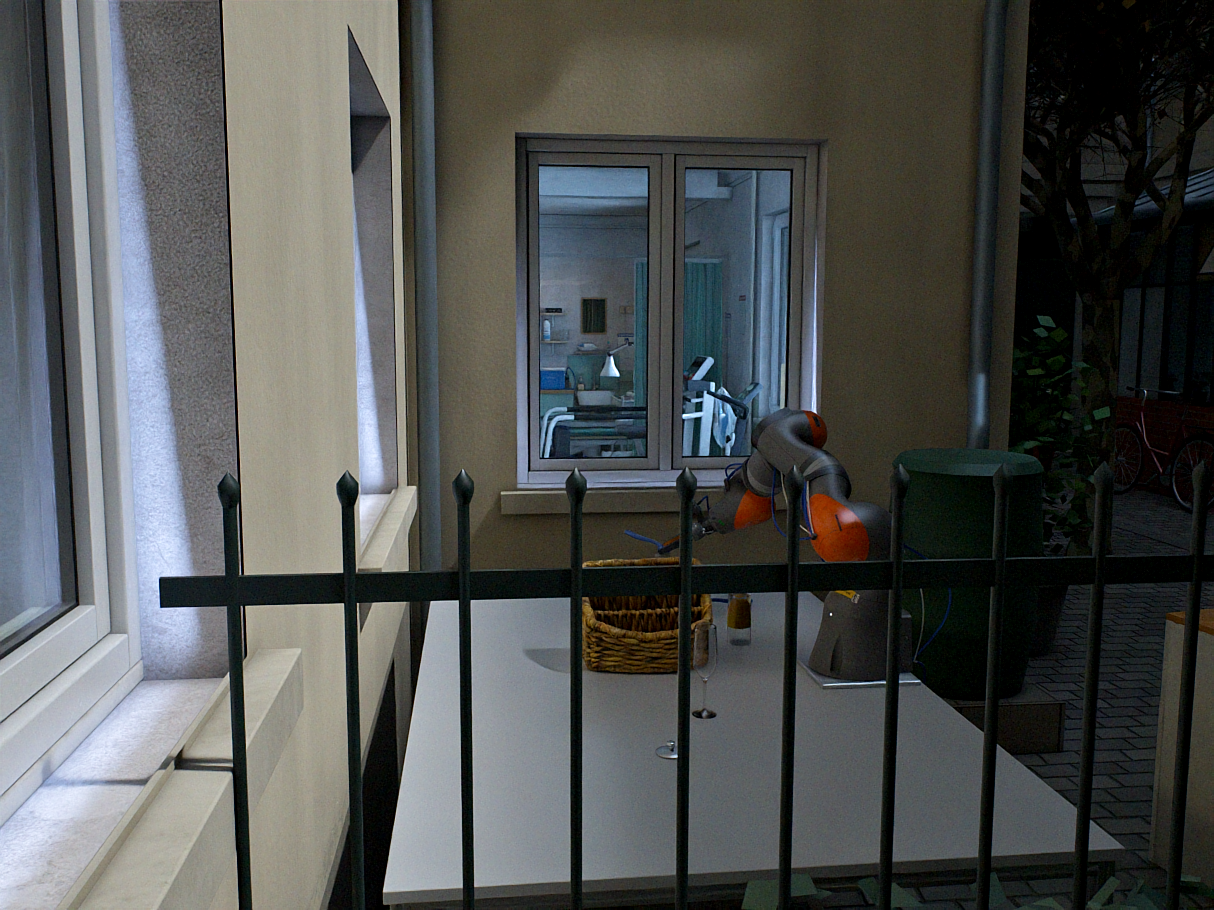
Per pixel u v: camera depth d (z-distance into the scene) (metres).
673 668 2.869
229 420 1.403
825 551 2.780
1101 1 6.017
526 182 4.587
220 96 1.355
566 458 4.710
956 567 1.164
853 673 2.779
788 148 4.618
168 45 1.341
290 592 1.087
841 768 2.264
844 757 2.321
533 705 2.629
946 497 4.076
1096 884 1.941
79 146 1.277
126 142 1.349
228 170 1.382
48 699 1.130
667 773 2.236
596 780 2.201
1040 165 6.885
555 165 4.555
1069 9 6.102
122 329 1.362
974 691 4.149
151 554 1.413
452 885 1.789
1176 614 3.215
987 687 1.190
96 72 1.289
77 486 1.296
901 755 2.333
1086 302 7.331
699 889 1.848
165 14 1.336
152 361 1.384
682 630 1.137
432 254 4.258
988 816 1.202
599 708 2.611
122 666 1.349
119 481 1.349
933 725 2.508
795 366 4.757
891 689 1.172
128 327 1.375
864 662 2.781
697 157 4.599
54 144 1.247
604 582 1.122
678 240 4.632
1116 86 6.429
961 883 1.906
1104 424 7.360
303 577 1.086
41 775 1.102
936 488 4.096
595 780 2.201
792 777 1.172
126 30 1.333
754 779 2.208
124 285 1.369
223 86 1.360
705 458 4.761
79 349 1.277
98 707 1.264
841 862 1.870
